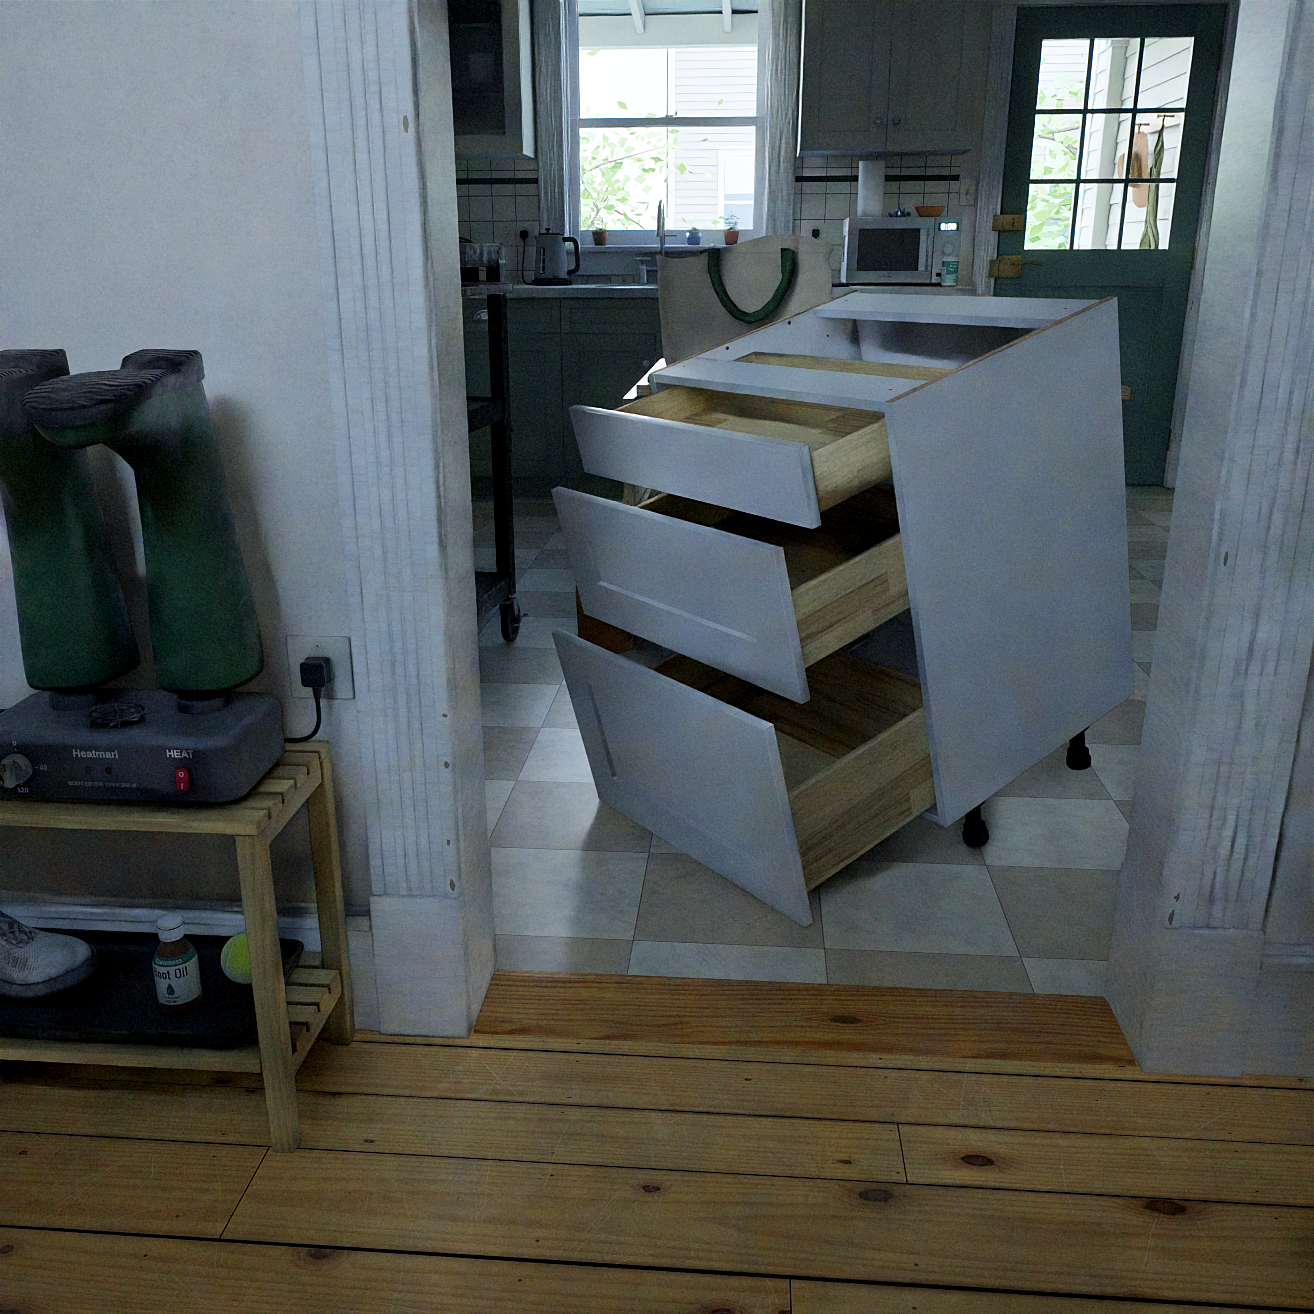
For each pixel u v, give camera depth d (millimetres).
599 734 2287
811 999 1764
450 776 1564
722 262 2796
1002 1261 1309
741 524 2348
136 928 1683
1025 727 2168
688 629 2000
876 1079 1600
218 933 1674
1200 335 1461
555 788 2481
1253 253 1311
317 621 1536
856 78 5013
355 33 1300
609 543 2091
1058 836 2271
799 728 2378
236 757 1352
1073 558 2121
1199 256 5382
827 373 1978
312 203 1377
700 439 1871
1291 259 1295
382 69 1312
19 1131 1508
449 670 1537
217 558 1364
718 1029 1696
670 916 1998
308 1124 1519
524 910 2017
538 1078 1603
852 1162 1453
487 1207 1385
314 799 1554
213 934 1675
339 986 1631
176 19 1328
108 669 1424
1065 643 2173
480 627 3568
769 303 2778
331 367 1411
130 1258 1316
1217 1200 1393
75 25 1339
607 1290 1274
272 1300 1262
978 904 2032
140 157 1377
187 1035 1438
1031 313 2029
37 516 1343
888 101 5023
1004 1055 1645
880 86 5007
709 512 2361
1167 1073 1607
